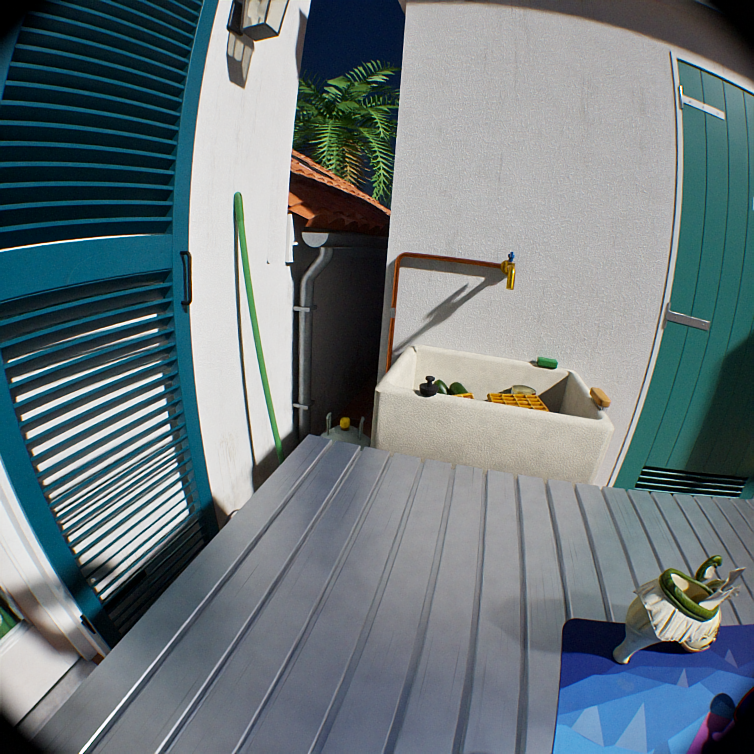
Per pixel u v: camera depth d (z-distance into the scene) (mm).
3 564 494
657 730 169
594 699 229
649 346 1046
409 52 948
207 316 1060
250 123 1009
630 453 1176
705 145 751
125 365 687
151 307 727
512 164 1003
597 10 689
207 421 1140
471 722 230
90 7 301
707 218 840
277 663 284
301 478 591
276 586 392
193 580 364
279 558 422
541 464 823
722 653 222
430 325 1250
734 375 955
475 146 1016
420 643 331
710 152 752
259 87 982
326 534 473
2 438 407
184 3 481
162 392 798
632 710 203
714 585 254
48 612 578
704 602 212
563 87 857
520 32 818
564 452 798
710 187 798
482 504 570
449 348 1257
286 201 1362
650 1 586
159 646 269
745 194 746
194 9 515
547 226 1037
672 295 970
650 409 1107
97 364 630
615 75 778
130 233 639
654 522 485
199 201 906
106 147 491
